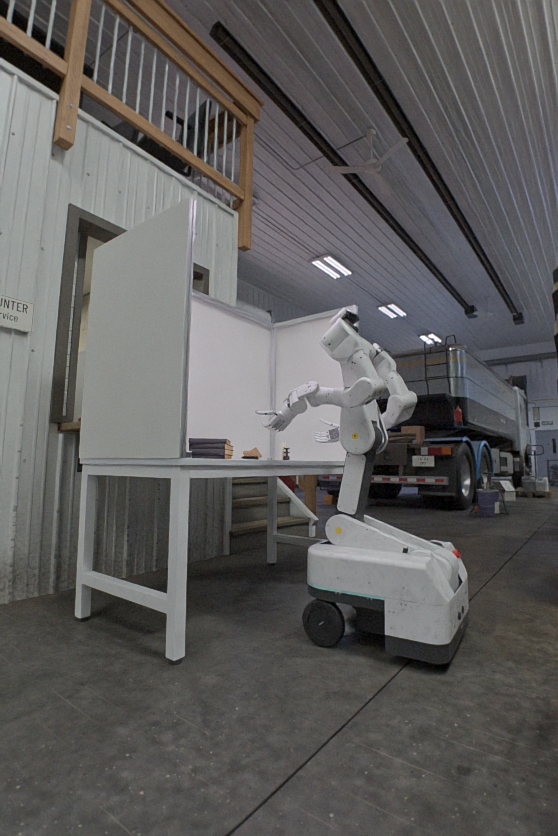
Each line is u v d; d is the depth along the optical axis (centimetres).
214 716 119.9
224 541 337.9
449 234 906.7
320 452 295.7
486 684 137.5
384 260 1031.2
